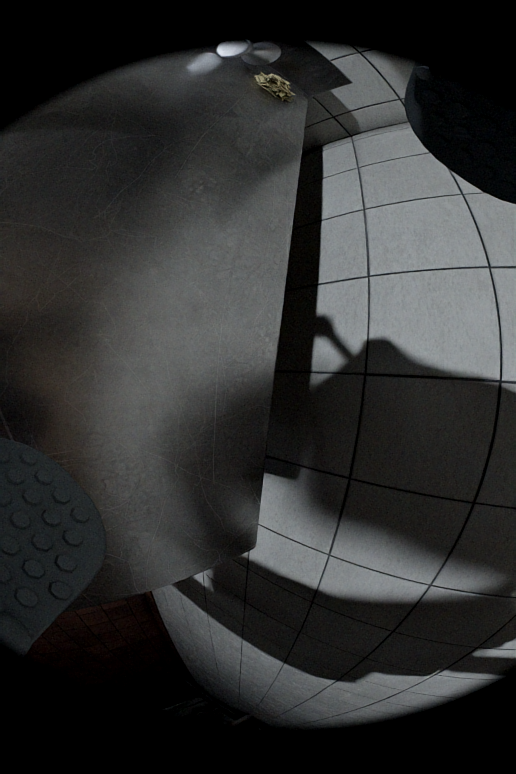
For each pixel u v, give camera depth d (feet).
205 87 0.197
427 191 0.750
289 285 1.239
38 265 0.185
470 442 0.693
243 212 0.410
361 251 0.987
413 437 0.826
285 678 0.899
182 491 0.375
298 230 1.226
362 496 0.918
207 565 0.412
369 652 0.647
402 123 0.707
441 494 0.726
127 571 0.279
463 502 0.670
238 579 1.333
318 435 1.076
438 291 0.783
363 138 0.915
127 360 0.300
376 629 0.695
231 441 0.453
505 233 0.572
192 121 0.244
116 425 0.294
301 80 0.382
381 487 0.878
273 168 0.450
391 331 0.904
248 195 0.411
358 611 0.792
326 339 1.087
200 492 0.403
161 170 0.259
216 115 0.273
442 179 0.686
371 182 0.928
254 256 0.451
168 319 0.339
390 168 0.846
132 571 0.286
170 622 2.331
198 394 0.393
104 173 0.195
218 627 1.499
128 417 0.307
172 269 0.329
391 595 0.727
